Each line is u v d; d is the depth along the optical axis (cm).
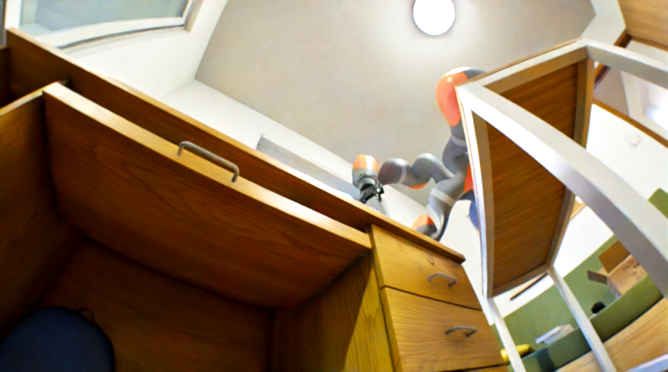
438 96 83.5
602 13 149.6
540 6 165.4
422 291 52.8
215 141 45.7
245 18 172.9
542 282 155.0
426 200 311.3
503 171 60.7
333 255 55.1
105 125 30.7
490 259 80.9
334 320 55.0
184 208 44.0
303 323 66.7
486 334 55.1
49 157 33.0
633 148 116.7
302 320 68.0
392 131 249.4
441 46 197.3
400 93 224.9
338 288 59.9
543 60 39.0
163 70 133.2
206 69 195.0
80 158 34.3
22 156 25.5
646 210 13.3
